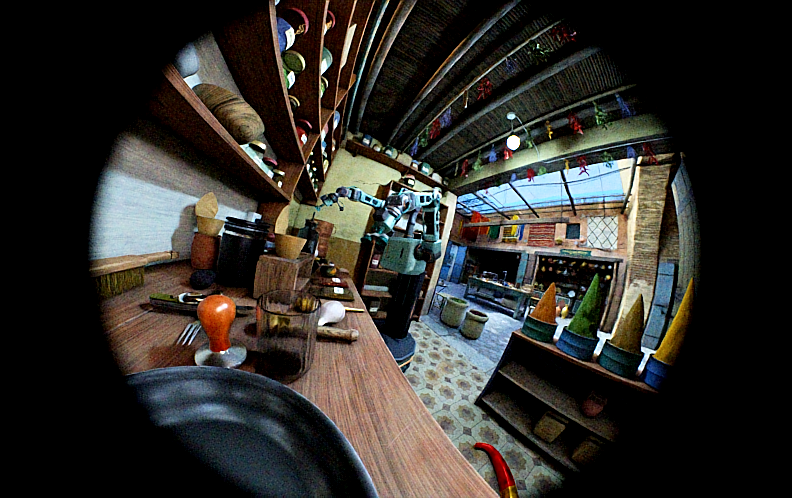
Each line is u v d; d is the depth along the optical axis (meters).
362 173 1.628
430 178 1.827
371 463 0.051
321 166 1.090
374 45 0.511
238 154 0.219
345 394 0.116
